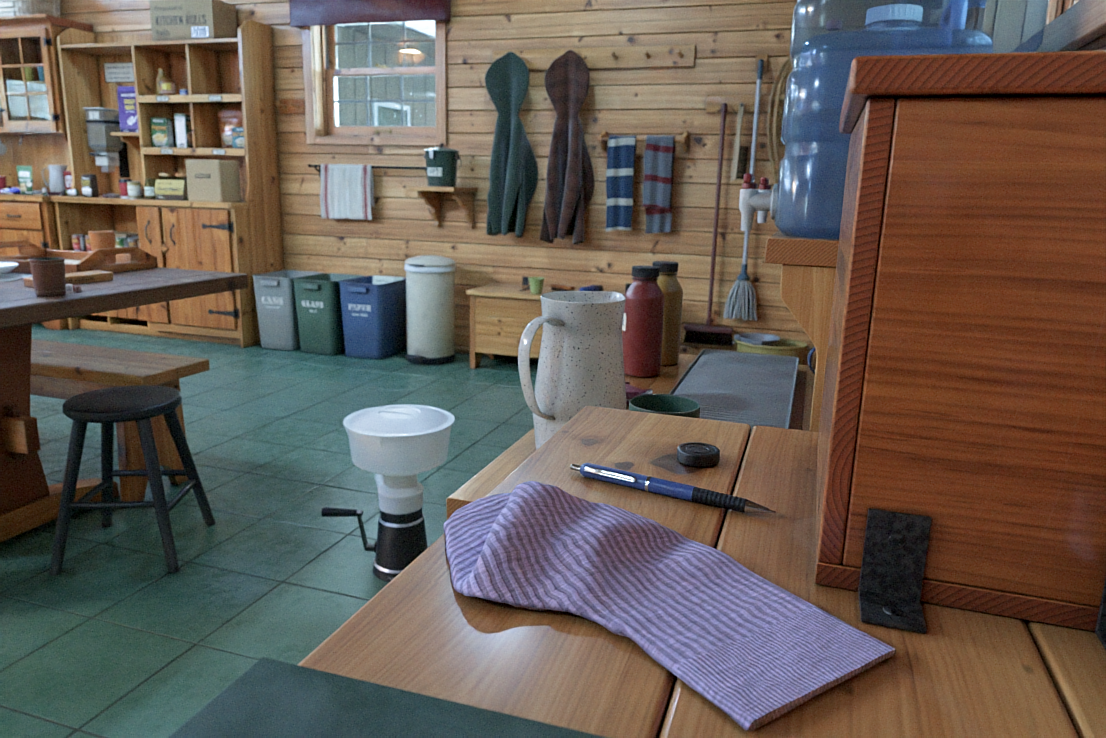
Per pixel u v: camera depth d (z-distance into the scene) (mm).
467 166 4739
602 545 401
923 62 332
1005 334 349
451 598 378
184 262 4972
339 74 4991
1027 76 322
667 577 391
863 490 382
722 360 1478
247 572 2158
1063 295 339
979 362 355
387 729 257
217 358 4684
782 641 340
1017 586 369
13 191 5318
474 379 4344
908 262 355
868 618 364
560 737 256
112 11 5324
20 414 2300
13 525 2294
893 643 350
